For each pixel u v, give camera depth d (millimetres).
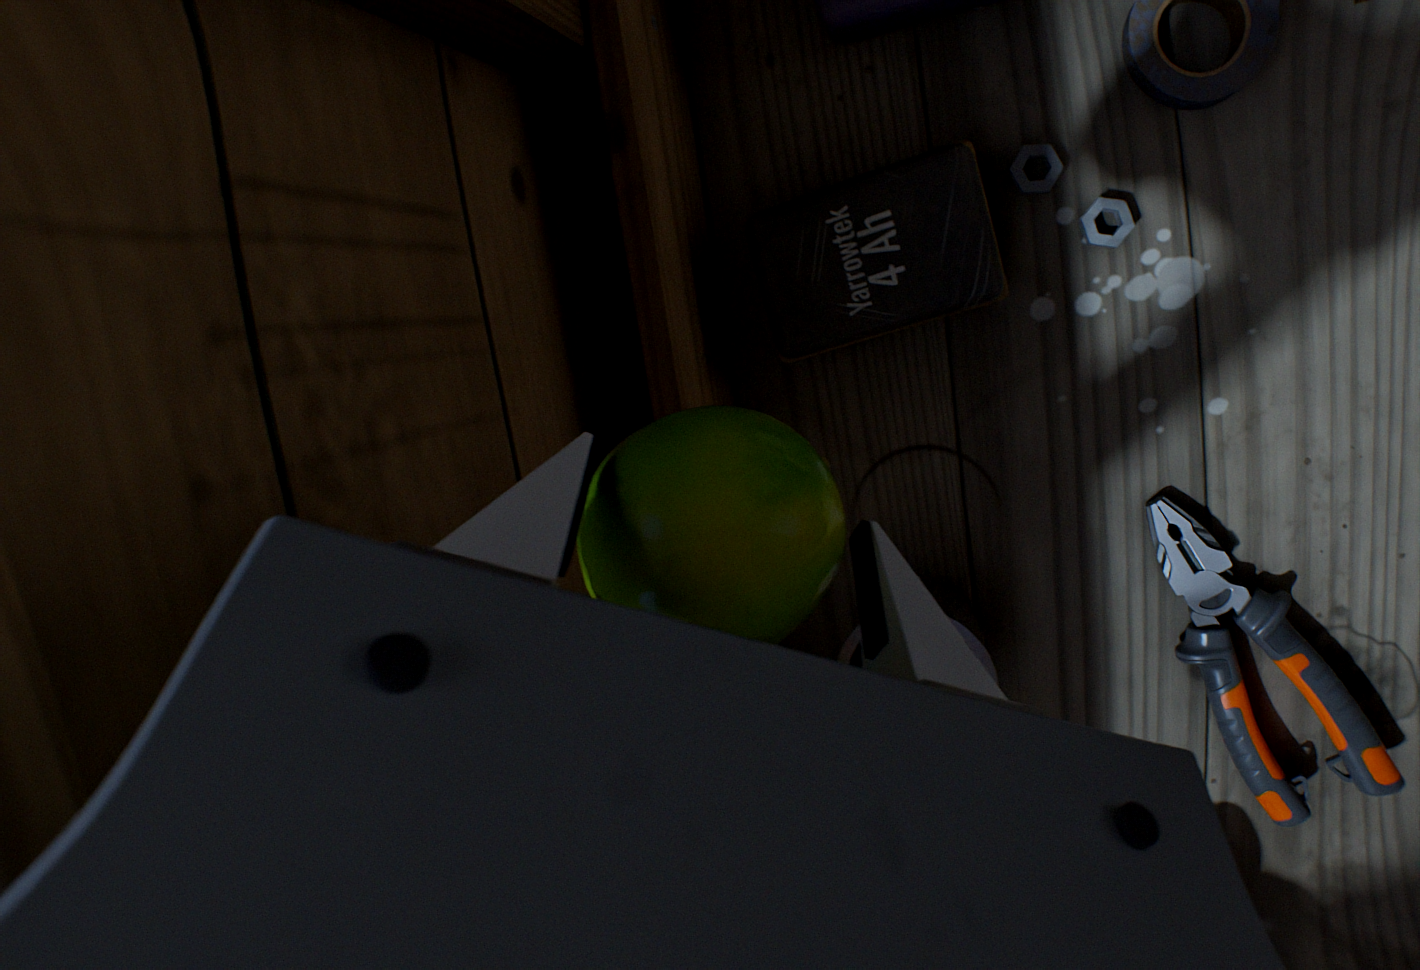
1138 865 91
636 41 353
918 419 420
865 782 86
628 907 68
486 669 79
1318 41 334
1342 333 355
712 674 89
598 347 432
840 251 363
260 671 70
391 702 73
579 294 417
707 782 79
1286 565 384
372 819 65
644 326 367
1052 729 103
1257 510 383
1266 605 373
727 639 93
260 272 224
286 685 70
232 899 56
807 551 148
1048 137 375
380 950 58
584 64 372
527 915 64
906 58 385
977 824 87
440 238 309
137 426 183
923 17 365
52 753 123
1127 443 394
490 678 79
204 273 205
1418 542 363
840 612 455
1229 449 381
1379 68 331
